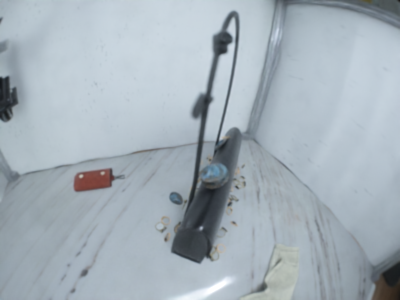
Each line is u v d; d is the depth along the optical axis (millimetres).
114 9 197
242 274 214
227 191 247
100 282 159
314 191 410
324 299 128
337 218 315
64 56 209
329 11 175
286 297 154
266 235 287
